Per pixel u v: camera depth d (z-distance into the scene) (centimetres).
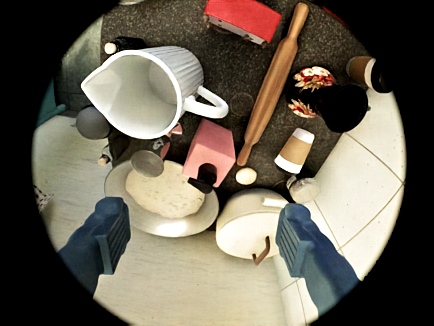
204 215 51.8
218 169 29.2
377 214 26.6
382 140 28.2
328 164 42.8
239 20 21.0
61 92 107.5
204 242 59.7
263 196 42.5
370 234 26.9
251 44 28.9
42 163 68.3
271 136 39.8
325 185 42.5
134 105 23.7
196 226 53.2
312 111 26.2
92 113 20.3
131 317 35.3
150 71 30.7
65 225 50.1
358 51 28.0
